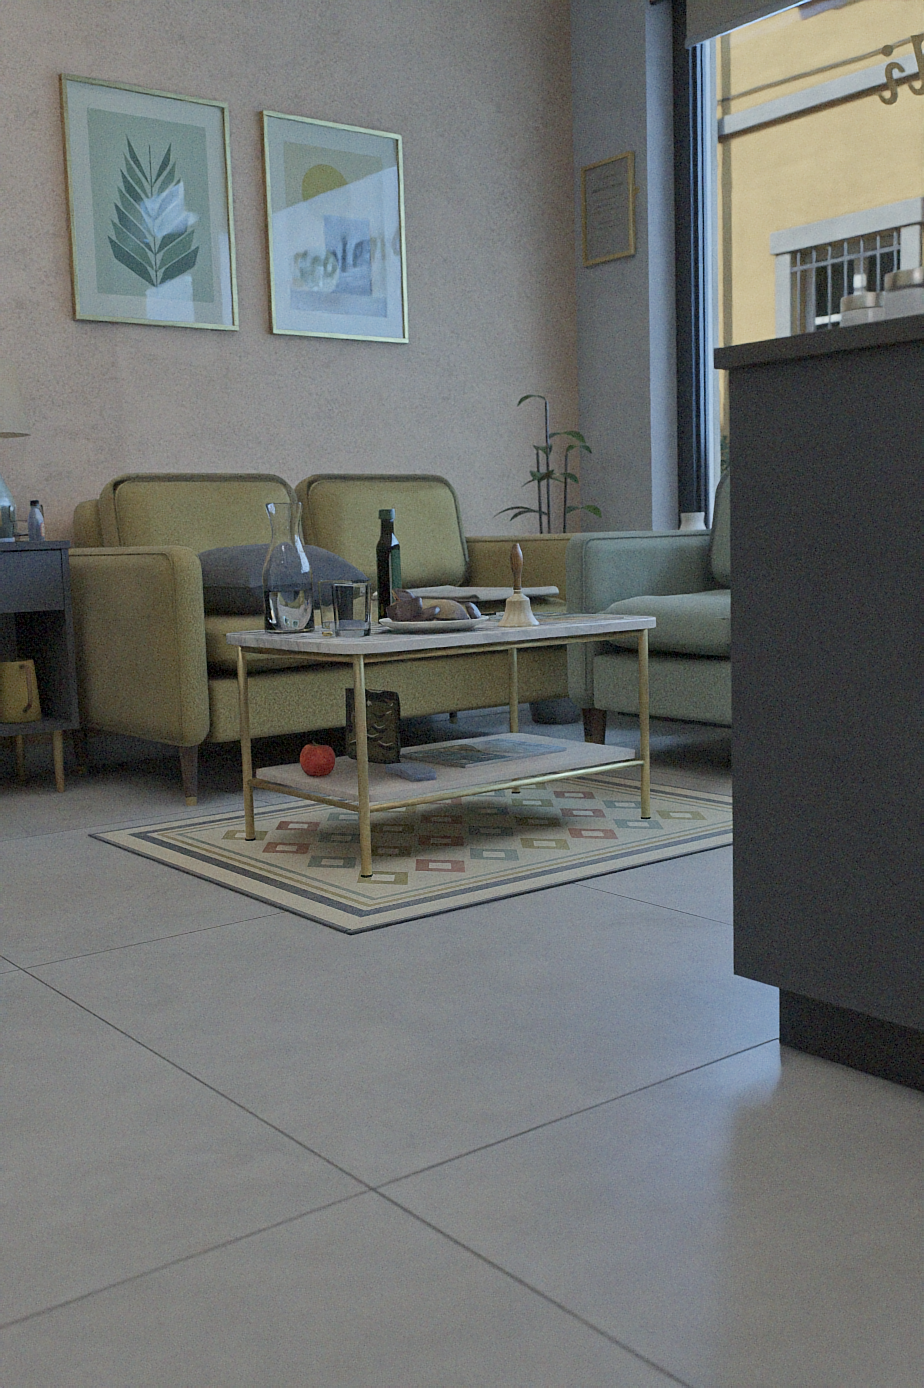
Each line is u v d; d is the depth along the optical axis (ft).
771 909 5.142
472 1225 3.988
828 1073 5.014
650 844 8.691
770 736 5.068
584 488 15.877
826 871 4.924
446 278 14.574
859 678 4.735
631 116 14.763
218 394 13.064
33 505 10.990
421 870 8.196
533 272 15.286
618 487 15.441
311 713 10.955
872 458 4.612
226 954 6.693
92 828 9.797
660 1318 3.488
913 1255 3.751
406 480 13.609
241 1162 4.440
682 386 15.074
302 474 13.683
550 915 7.202
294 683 10.840
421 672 11.583
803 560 4.875
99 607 11.078
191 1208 4.142
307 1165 4.404
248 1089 5.031
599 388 15.531
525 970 6.306
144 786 11.444
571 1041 5.408
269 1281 3.720
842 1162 4.311
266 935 6.996
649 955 6.472
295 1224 4.026
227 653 10.396
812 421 4.789
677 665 10.960
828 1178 4.208
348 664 11.456
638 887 7.713
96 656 11.209
